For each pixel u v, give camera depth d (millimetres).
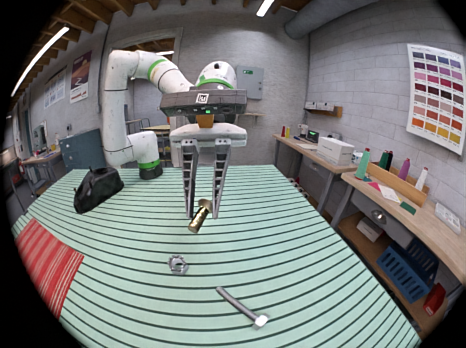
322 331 113
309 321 145
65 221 183
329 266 277
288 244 365
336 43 913
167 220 404
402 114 519
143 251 268
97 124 1030
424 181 353
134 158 528
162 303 156
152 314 121
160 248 296
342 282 221
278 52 1306
